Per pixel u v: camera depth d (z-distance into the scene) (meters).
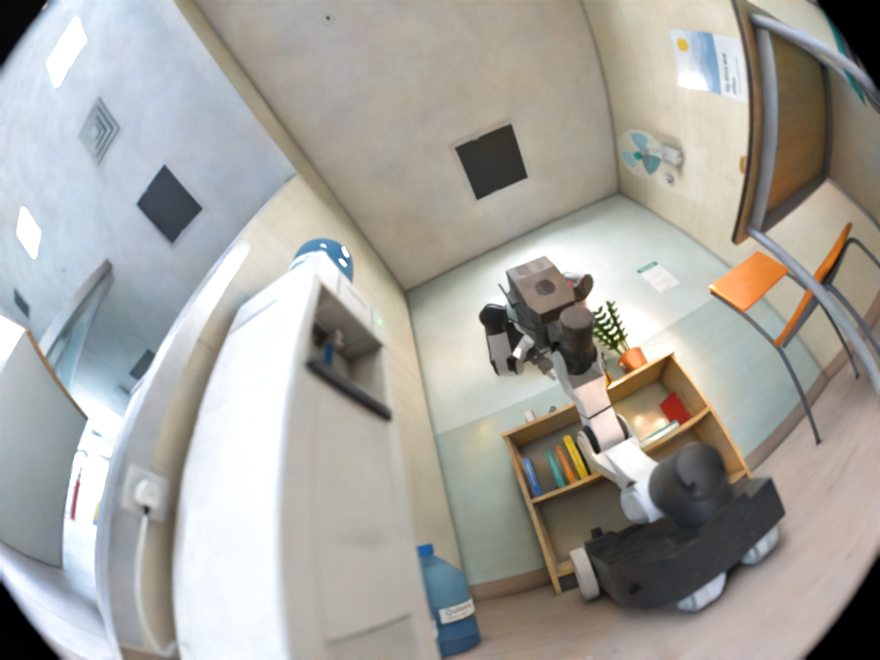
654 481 0.460
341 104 1.592
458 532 1.322
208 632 0.137
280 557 0.200
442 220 2.432
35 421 0.269
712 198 1.311
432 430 1.815
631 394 1.360
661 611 0.266
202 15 0.726
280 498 0.247
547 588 0.891
